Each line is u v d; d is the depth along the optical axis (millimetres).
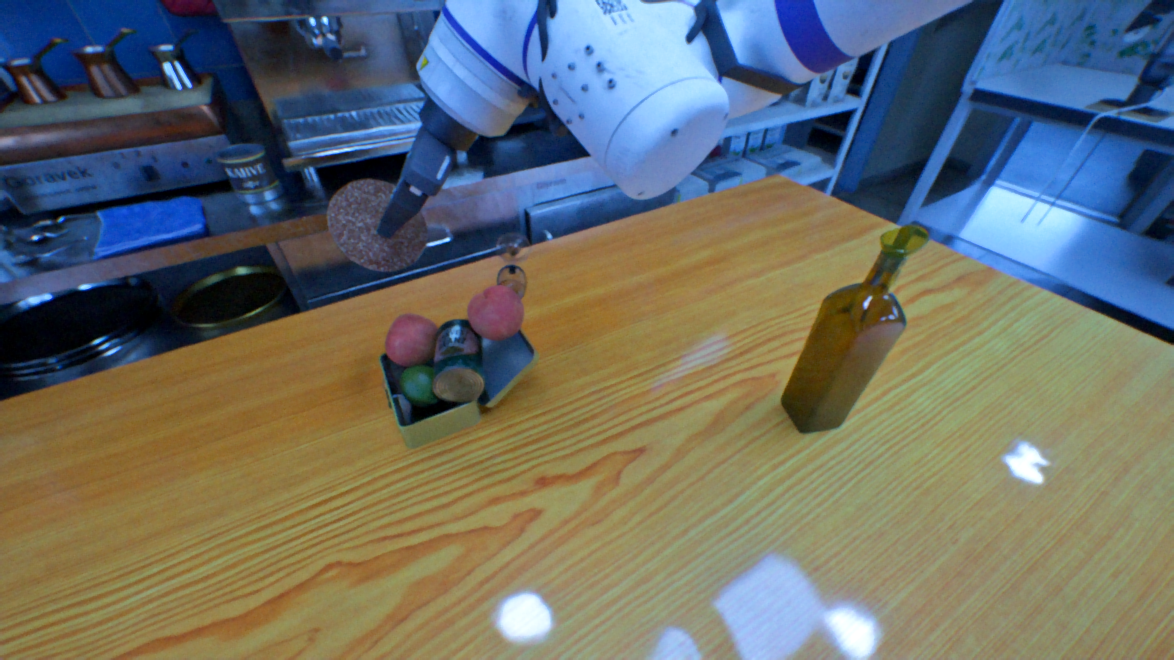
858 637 484
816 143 3835
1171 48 1512
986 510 593
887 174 3225
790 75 363
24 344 907
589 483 617
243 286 1121
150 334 990
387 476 621
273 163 1054
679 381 760
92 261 736
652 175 330
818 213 1229
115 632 479
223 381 748
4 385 875
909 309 915
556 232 1200
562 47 317
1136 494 613
